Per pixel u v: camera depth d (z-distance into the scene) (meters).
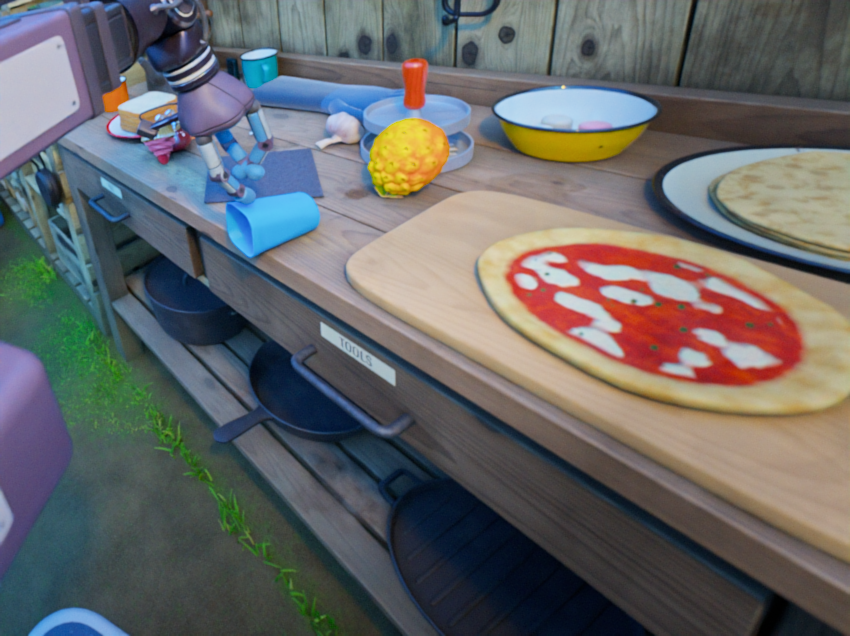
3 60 0.328
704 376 0.341
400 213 0.616
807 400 0.308
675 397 0.330
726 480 0.295
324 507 0.878
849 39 0.496
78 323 1.818
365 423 0.519
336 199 0.679
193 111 0.554
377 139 0.643
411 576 0.759
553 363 0.384
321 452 0.963
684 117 0.599
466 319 0.439
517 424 0.391
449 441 0.477
